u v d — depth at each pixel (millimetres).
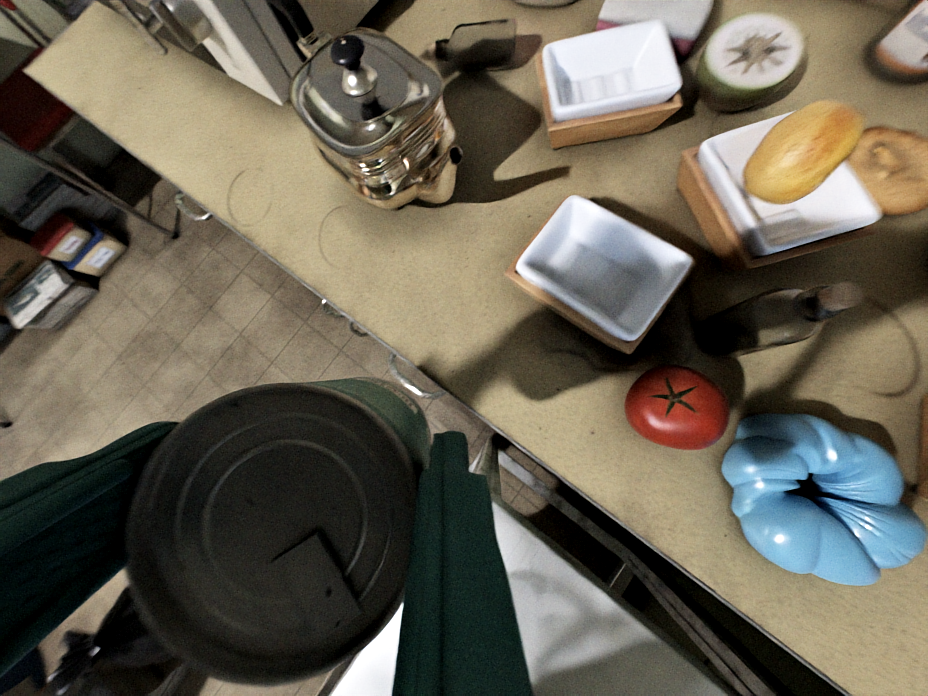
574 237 276
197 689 1083
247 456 80
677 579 828
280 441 81
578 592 320
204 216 528
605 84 309
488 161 335
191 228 1550
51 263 1456
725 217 250
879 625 210
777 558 204
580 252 270
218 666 74
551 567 328
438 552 53
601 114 288
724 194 248
